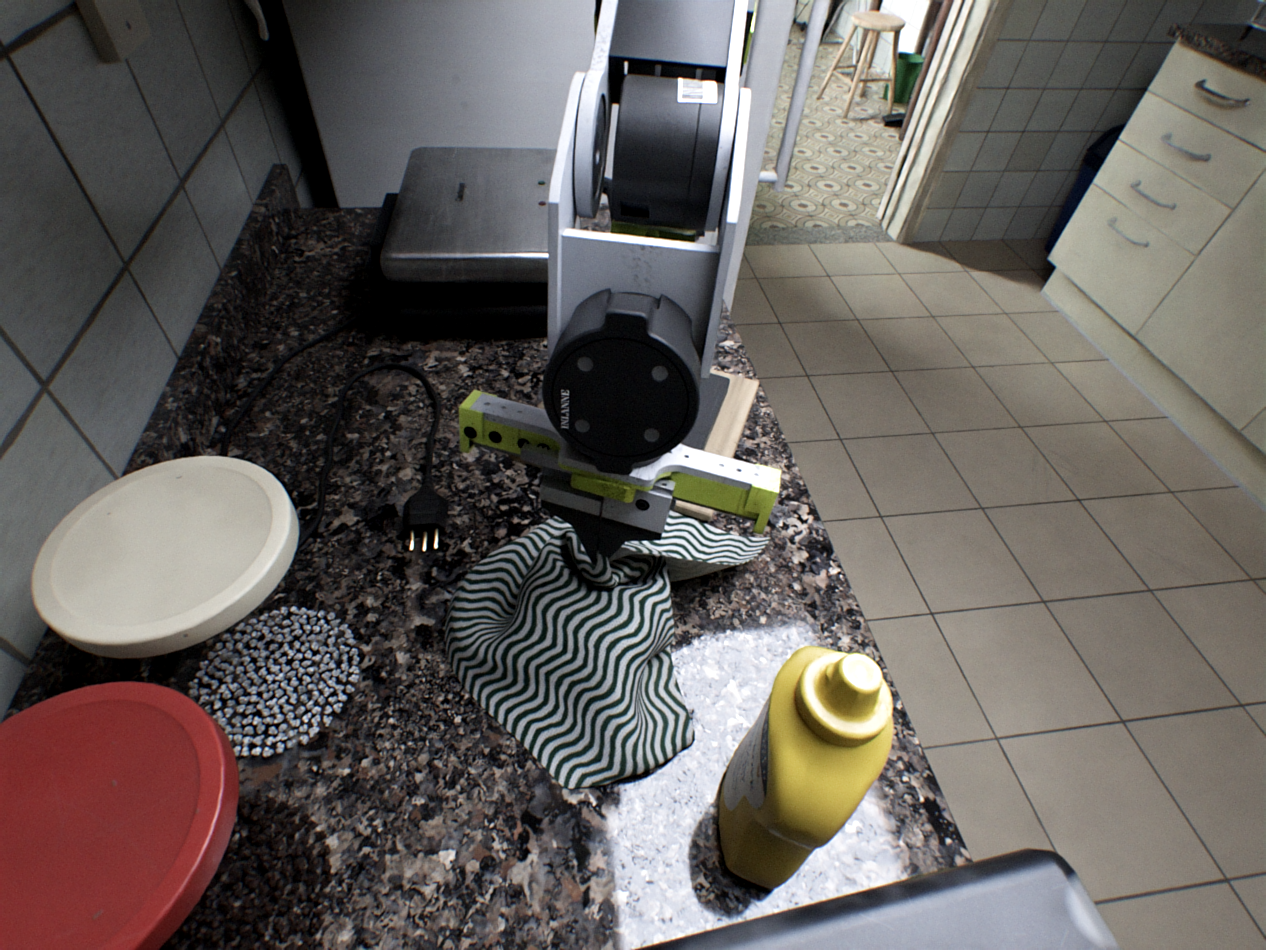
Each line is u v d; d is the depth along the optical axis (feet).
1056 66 7.680
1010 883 0.418
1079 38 7.483
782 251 8.849
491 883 1.244
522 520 1.833
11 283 1.319
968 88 7.702
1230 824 4.184
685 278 0.848
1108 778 4.341
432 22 2.703
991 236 9.317
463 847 1.283
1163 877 3.960
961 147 8.261
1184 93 6.291
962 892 0.414
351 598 1.640
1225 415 6.132
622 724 1.349
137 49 1.839
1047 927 0.403
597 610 1.401
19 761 0.841
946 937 0.397
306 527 1.780
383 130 2.981
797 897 1.254
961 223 9.088
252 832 1.239
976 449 6.415
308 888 1.224
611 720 1.352
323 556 1.720
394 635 1.578
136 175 1.789
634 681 1.374
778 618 1.662
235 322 2.202
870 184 10.432
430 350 2.324
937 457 6.313
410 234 2.185
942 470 6.197
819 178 10.489
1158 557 5.620
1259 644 5.089
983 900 0.411
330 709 1.427
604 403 0.831
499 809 1.332
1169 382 6.857
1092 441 6.578
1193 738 4.554
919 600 5.206
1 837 0.783
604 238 0.833
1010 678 4.791
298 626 1.561
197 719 0.882
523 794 1.353
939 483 6.081
